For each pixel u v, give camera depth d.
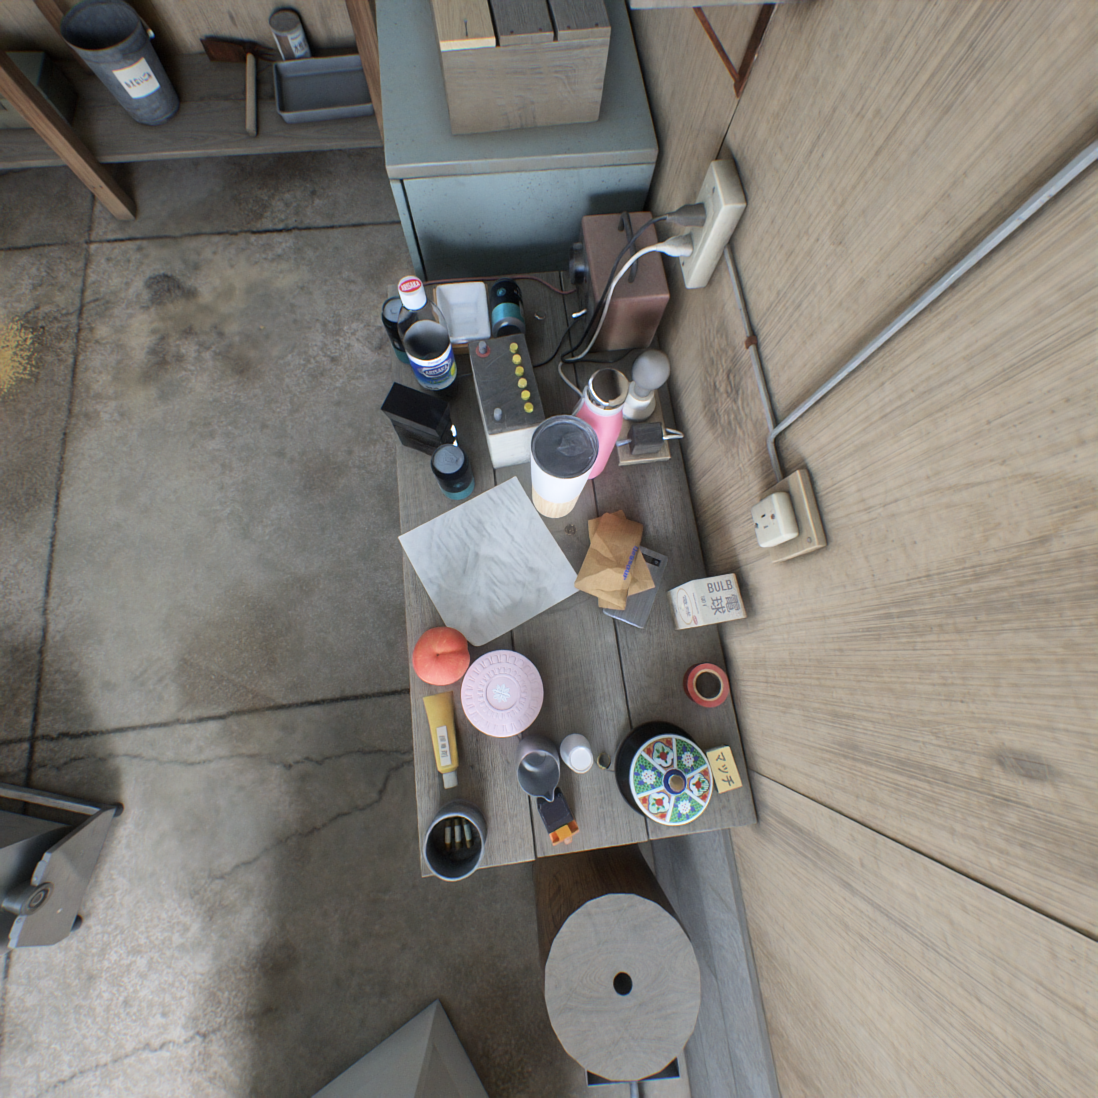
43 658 1.365
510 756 0.656
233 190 1.767
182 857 1.261
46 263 1.668
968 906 0.340
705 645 0.700
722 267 0.584
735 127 0.522
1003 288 0.273
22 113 1.379
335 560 1.458
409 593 0.704
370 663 1.392
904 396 0.347
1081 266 0.237
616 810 0.645
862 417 0.389
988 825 0.320
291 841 1.278
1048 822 0.282
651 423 0.726
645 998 0.833
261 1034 1.178
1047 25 0.240
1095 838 0.259
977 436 0.298
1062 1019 0.285
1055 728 0.272
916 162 0.318
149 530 1.461
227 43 1.638
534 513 0.736
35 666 1.360
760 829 0.650
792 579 0.512
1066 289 0.244
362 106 1.619
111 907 1.230
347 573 1.450
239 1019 1.184
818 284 0.422
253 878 1.255
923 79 0.306
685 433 0.757
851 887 0.469
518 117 0.694
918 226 0.321
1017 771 0.297
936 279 0.313
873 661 0.407
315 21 1.662
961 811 0.339
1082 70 0.228
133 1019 1.177
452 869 0.594
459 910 1.254
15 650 1.367
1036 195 0.246
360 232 1.742
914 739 0.373
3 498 1.469
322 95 1.661
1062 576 0.260
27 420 1.531
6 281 1.647
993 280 0.278
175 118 1.621
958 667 0.329
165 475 1.503
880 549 0.386
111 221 1.718
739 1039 0.813
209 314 1.642
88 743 1.318
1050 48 0.240
